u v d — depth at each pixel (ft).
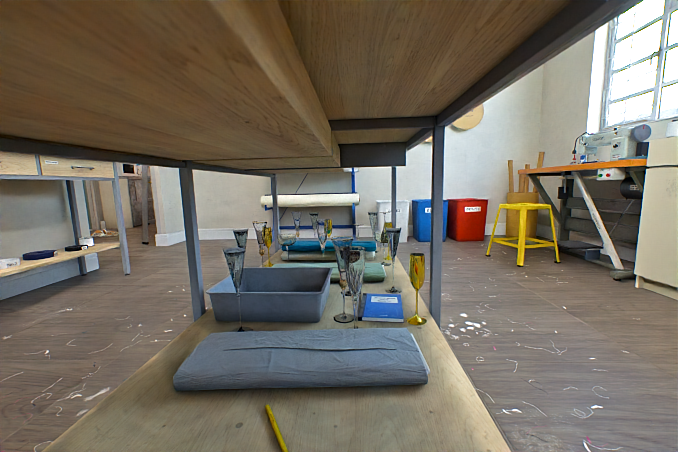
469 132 11.353
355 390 2.108
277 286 4.059
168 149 2.288
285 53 1.041
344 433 1.744
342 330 2.665
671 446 2.323
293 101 1.164
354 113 2.820
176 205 11.868
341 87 2.065
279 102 1.097
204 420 1.869
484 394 2.944
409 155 11.583
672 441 2.367
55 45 0.631
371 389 2.114
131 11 0.519
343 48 1.479
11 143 1.578
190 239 3.306
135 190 16.695
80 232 7.409
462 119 11.085
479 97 2.030
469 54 1.585
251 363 2.193
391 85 2.050
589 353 3.593
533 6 1.164
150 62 0.727
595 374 3.203
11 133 1.534
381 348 2.323
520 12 1.203
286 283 4.046
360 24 1.262
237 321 3.248
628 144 6.361
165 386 2.203
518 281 6.240
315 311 3.124
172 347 2.746
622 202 7.311
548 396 2.894
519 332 4.134
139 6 0.505
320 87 2.054
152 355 3.791
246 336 2.576
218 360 2.240
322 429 1.777
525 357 3.544
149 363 2.501
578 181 7.296
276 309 3.157
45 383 3.287
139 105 1.090
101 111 1.158
